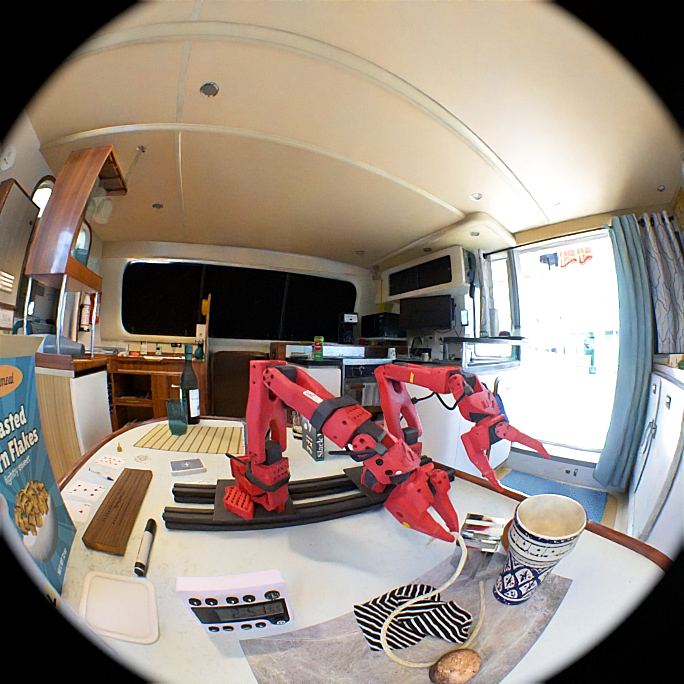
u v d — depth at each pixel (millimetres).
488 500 371
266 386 304
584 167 663
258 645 92
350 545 290
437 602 152
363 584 207
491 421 259
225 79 465
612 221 836
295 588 194
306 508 357
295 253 2345
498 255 1936
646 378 667
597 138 425
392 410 402
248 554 244
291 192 1316
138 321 1751
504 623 92
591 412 2090
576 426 2162
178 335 1987
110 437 469
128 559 142
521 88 408
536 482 1274
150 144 645
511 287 1793
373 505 389
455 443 1201
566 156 661
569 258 1829
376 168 1130
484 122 669
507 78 389
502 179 1047
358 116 756
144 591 105
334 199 1423
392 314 2539
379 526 339
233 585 123
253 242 2005
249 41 316
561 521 151
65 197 322
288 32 309
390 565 242
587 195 870
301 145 918
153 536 213
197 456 538
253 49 359
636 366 761
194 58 314
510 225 1574
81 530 131
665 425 308
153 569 150
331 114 743
